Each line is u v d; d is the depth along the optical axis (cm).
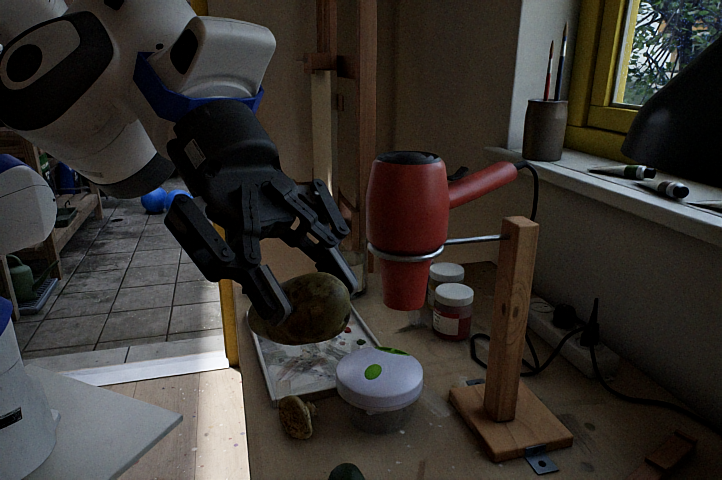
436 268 104.7
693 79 23.2
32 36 39.6
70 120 40.1
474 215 142.6
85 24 39.8
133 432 73.0
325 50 149.7
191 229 33.2
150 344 236.4
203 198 35.8
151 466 166.1
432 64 161.5
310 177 200.2
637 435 71.2
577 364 85.9
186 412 191.3
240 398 199.3
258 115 187.4
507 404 70.1
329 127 142.7
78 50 38.6
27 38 39.7
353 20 185.3
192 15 42.9
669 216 74.3
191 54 35.4
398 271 58.2
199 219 33.5
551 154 107.5
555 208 107.2
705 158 21.3
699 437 70.9
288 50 182.8
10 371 63.4
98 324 253.9
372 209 56.1
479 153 136.8
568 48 119.1
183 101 37.1
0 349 61.7
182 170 38.1
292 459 66.6
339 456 67.2
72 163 45.1
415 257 56.1
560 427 70.0
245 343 93.6
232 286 206.8
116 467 66.8
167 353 229.3
